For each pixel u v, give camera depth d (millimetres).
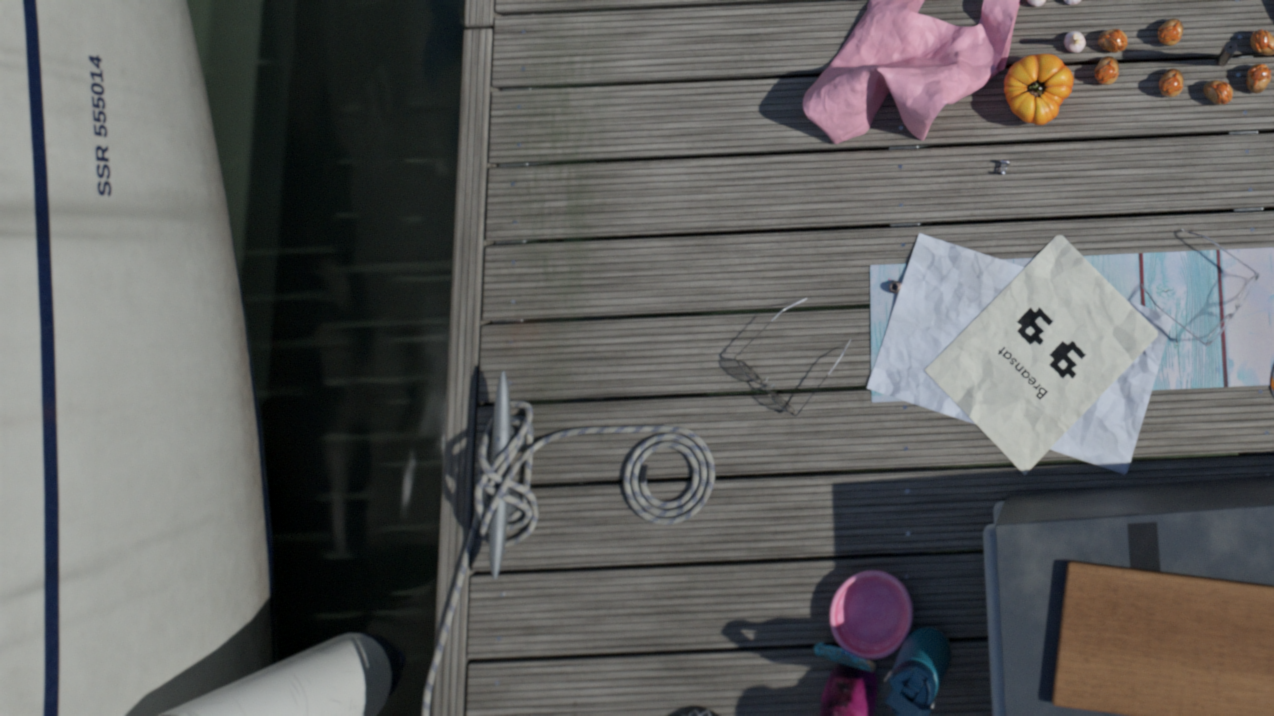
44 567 1603
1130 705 1579
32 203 1699
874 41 1958
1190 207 1924
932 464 1859
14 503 1577
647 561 1839
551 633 1823
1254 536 1631
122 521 1750
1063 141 2135
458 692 1809
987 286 1903
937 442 1865
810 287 1908
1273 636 1592
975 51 1959
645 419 1875
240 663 2003
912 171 1938
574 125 1956
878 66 1839
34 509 1604
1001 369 1879
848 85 1856
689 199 1934
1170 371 1879
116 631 1705
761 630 1820
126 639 1721
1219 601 1600
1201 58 2159
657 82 2160
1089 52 1969
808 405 1876
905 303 1896
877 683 1806
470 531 1840
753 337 1896
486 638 1822
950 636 1817
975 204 1928
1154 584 1605
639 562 1838
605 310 1905
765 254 1918
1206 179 1932
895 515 1847
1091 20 1979
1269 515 1635
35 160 1720
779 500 1852
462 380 1888
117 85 1921
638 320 1902
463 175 1943
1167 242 1915
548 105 1963
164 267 1950
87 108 1843
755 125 1954
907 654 1696
